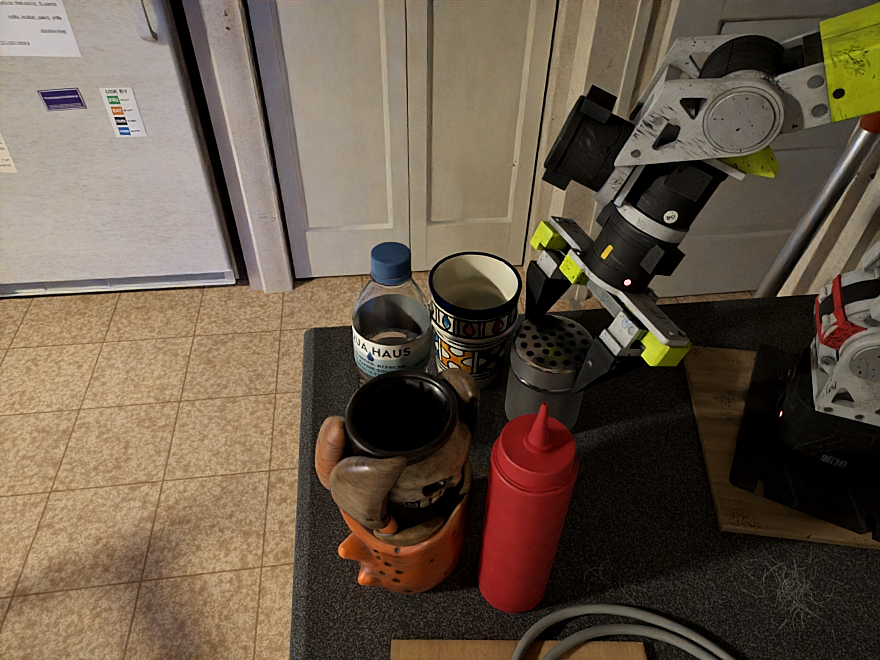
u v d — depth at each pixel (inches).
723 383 25.76
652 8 60.80
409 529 17.34
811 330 28.54
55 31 59.36
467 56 68.77
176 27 63.11
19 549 58.94
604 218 21.15
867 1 61.75
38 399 70.84
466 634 19.10
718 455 23.34
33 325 78.70
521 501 15.55
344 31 65.63
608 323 28.55
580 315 28.87
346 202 78.85
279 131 71.40
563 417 23.31
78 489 63.24
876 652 19.14
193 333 78.38
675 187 18.31
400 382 17.44
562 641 18.63
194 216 73.53
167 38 60.80
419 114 72.00
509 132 75.23
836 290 20.58
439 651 18.59
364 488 15.13
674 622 19.24
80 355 75.46
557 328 22.83
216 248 76.73
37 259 74.95
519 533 16.48
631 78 64.63
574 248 21.59
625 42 62.59
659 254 19.40
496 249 85.98
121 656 52.79
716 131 16.63
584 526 21.62
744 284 84.67
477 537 21.25
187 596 56.18
